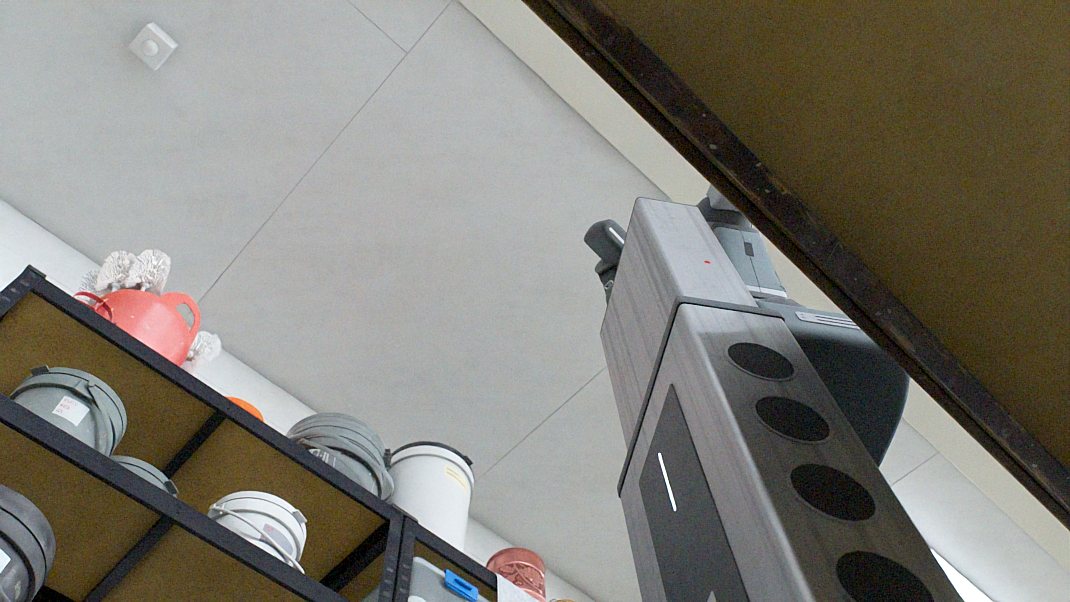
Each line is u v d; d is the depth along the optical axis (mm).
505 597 2199
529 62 2383
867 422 956
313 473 2023
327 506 2130
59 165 2519
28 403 1669
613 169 2549
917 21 705
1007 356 862
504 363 2870
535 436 3017
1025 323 844
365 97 2436
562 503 3166
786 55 716
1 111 2440
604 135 2486
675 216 1130
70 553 1719
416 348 2837
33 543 1441
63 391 1713
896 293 826
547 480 3113
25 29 2333
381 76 2408
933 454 3081
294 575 1740
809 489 606
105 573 1746
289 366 2864
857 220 789
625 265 1180
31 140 2481
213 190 2563
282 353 2839
